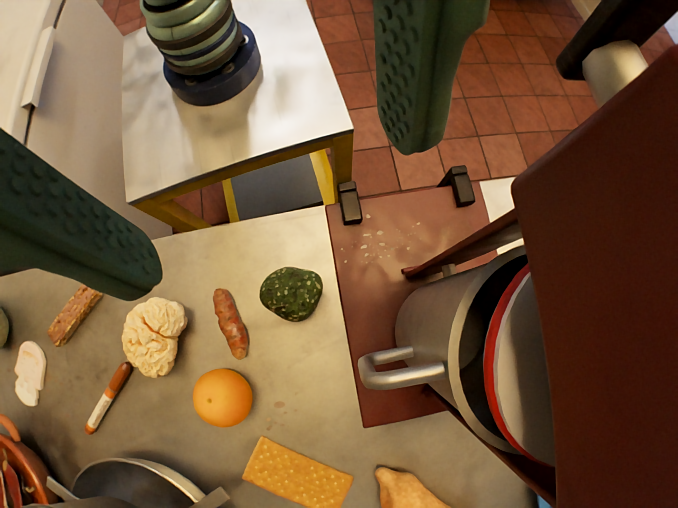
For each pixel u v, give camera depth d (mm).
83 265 54
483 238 162
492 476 345
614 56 54
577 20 1511
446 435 356
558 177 65
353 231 388
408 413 354
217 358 373
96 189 790
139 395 364
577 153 57
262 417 362
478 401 230
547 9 1519
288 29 554
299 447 356
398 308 373
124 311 382
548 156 67
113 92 885
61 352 372
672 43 1521
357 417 361
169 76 490
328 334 377
